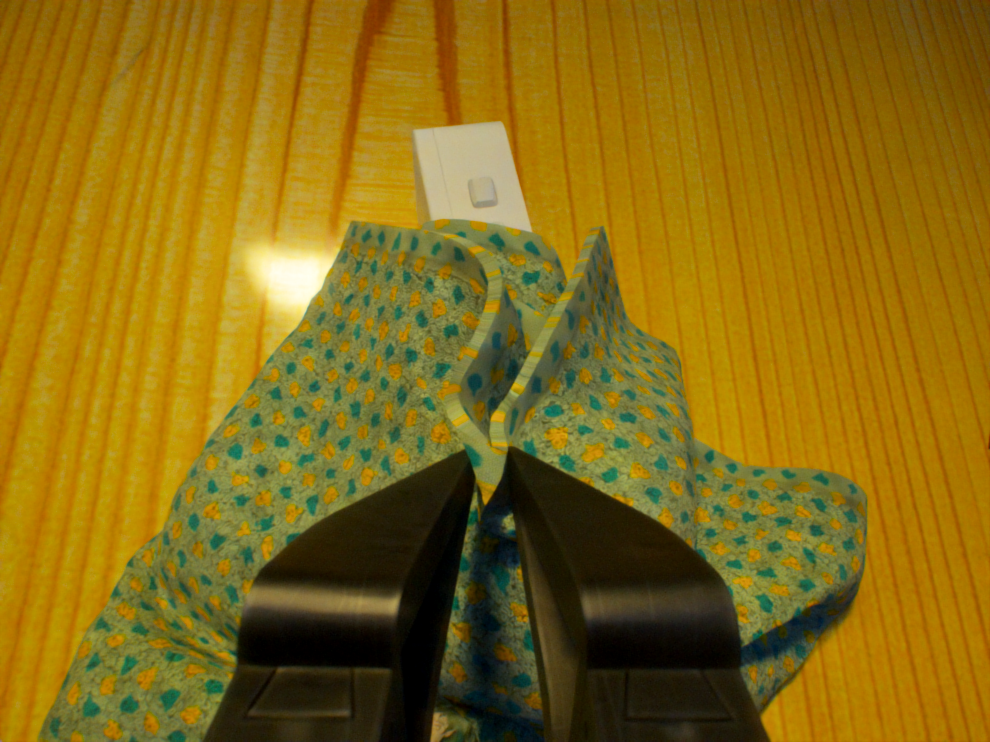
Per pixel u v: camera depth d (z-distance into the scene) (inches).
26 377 8.96
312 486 7.26
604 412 6.40
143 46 11.12
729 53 12.77
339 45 11.65
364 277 7.92
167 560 7.36
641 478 5.82
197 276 9.78
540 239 7.46
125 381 9.11
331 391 7.82
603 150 11.56
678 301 10.66
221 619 6.99
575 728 2.91
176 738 6.17
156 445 8.86
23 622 7.94
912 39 13.56
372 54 11.67
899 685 8.95
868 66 13.12
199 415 9.07
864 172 12.12
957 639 9.27
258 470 7.38
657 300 10.62
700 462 9.55
